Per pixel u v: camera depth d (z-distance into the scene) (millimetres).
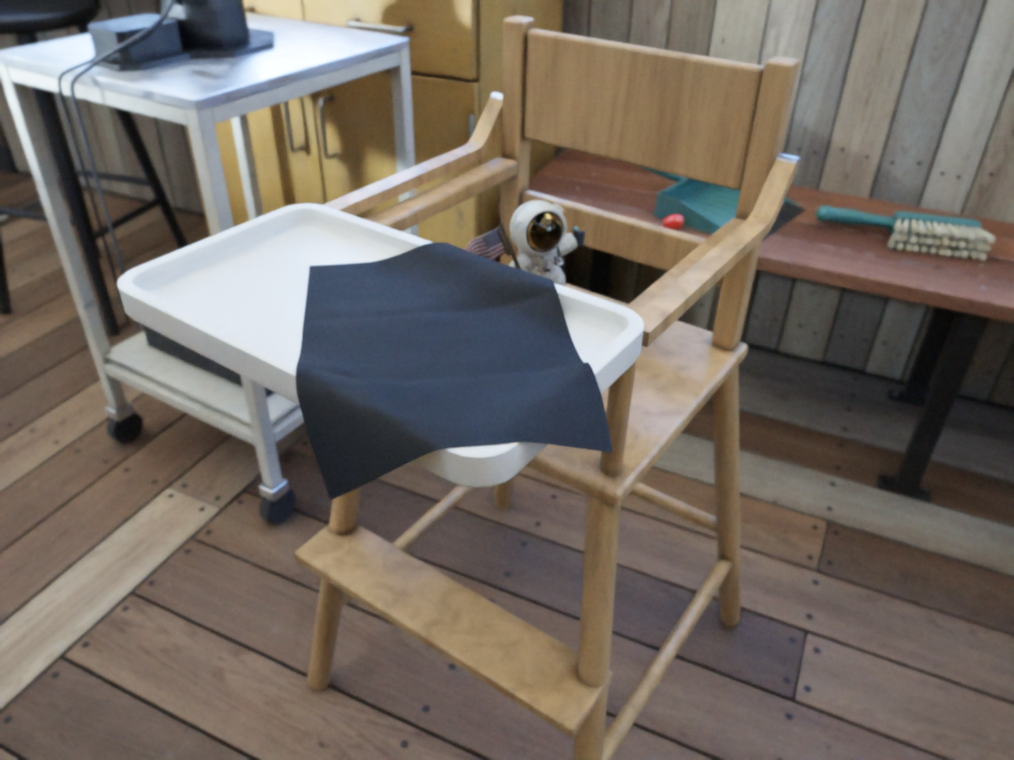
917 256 1462
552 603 1352
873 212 1631
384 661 1251
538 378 568
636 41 1769
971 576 1417
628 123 910
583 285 2155
